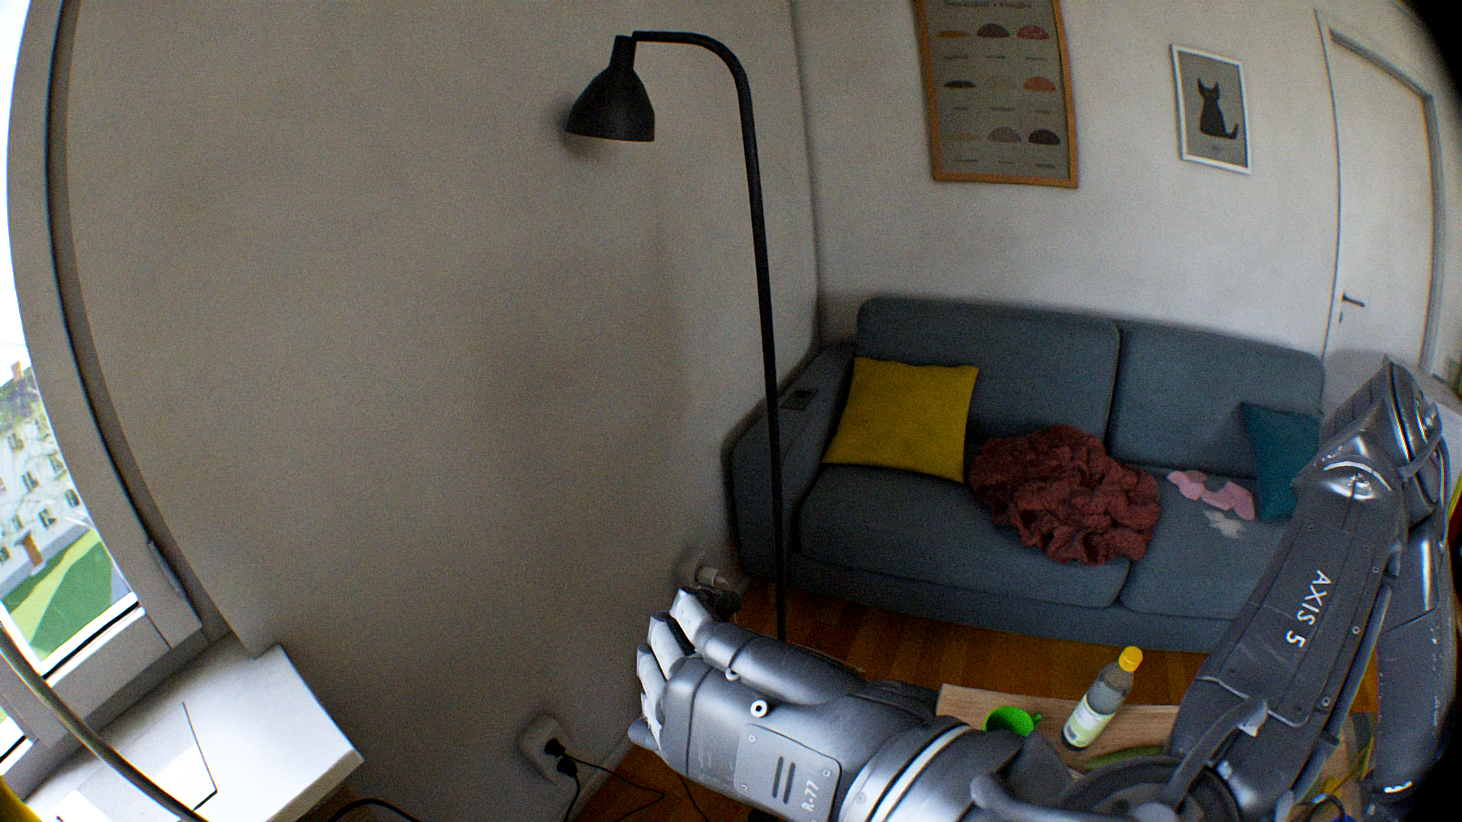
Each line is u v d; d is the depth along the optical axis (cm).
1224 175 94.6
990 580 104.7
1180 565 79.9
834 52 149.1
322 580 48.8
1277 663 6.7
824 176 172.1
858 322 159.9
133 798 16.2
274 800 24.4
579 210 80.7
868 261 177.7
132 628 29.2
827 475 141.3
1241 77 73.4
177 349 32.6
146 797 17.4
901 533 114.3
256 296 39.8
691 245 111.6
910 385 140.5
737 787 15.6
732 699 16.7
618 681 105.3
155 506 35.3
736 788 15.7
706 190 114.3
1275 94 67.1
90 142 18.2
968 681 113.2
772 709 15.9
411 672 59.8
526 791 80.2
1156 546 87.4
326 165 43.7
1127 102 105.8
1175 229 113.6
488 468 71.3
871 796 11.5
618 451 97.9
